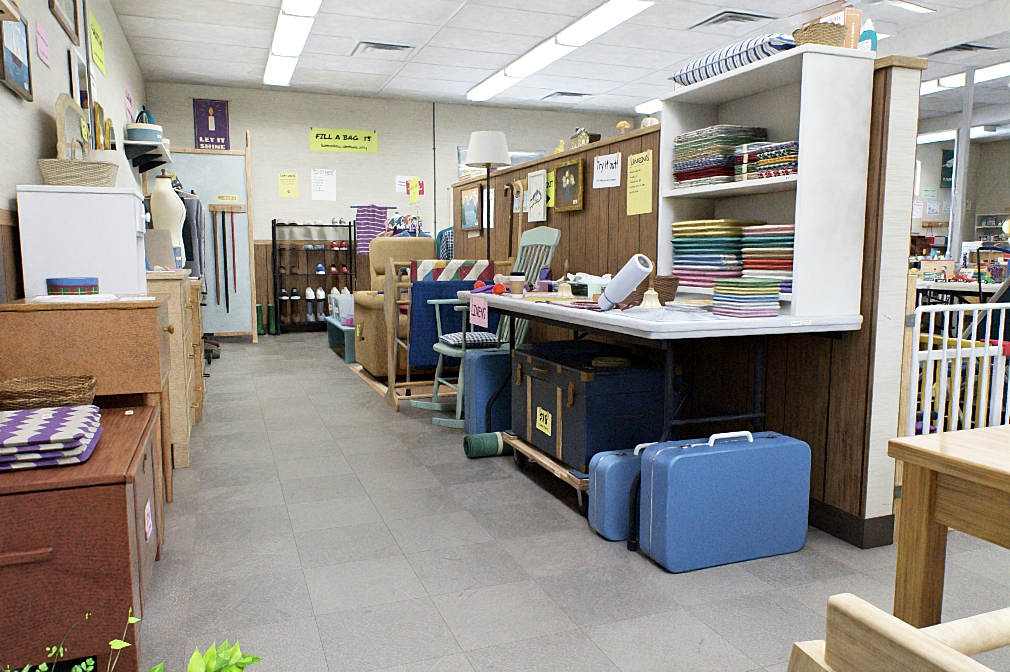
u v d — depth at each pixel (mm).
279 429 3932
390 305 4378
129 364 2268
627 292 2346
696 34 6264
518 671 1663
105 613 1596
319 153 8711
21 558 1511
